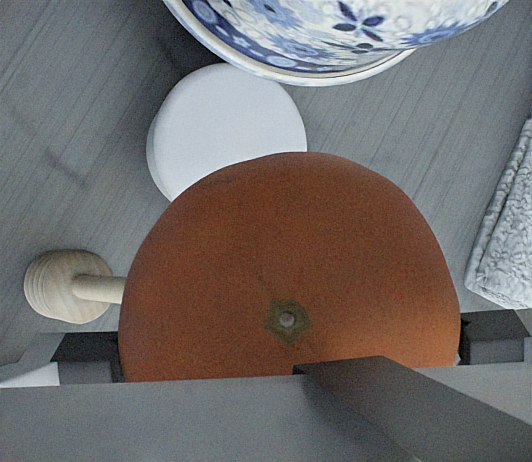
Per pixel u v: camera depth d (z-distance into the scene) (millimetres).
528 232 388
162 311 157
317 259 155
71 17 331
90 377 167
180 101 321
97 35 335
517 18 406
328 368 128
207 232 158
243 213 158
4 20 322
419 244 162
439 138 389
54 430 118
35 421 121
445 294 163
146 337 159
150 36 342
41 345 174
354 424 116
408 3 269
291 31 293
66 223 330
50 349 172
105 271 308
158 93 343
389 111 380
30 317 324
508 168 400
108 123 336
